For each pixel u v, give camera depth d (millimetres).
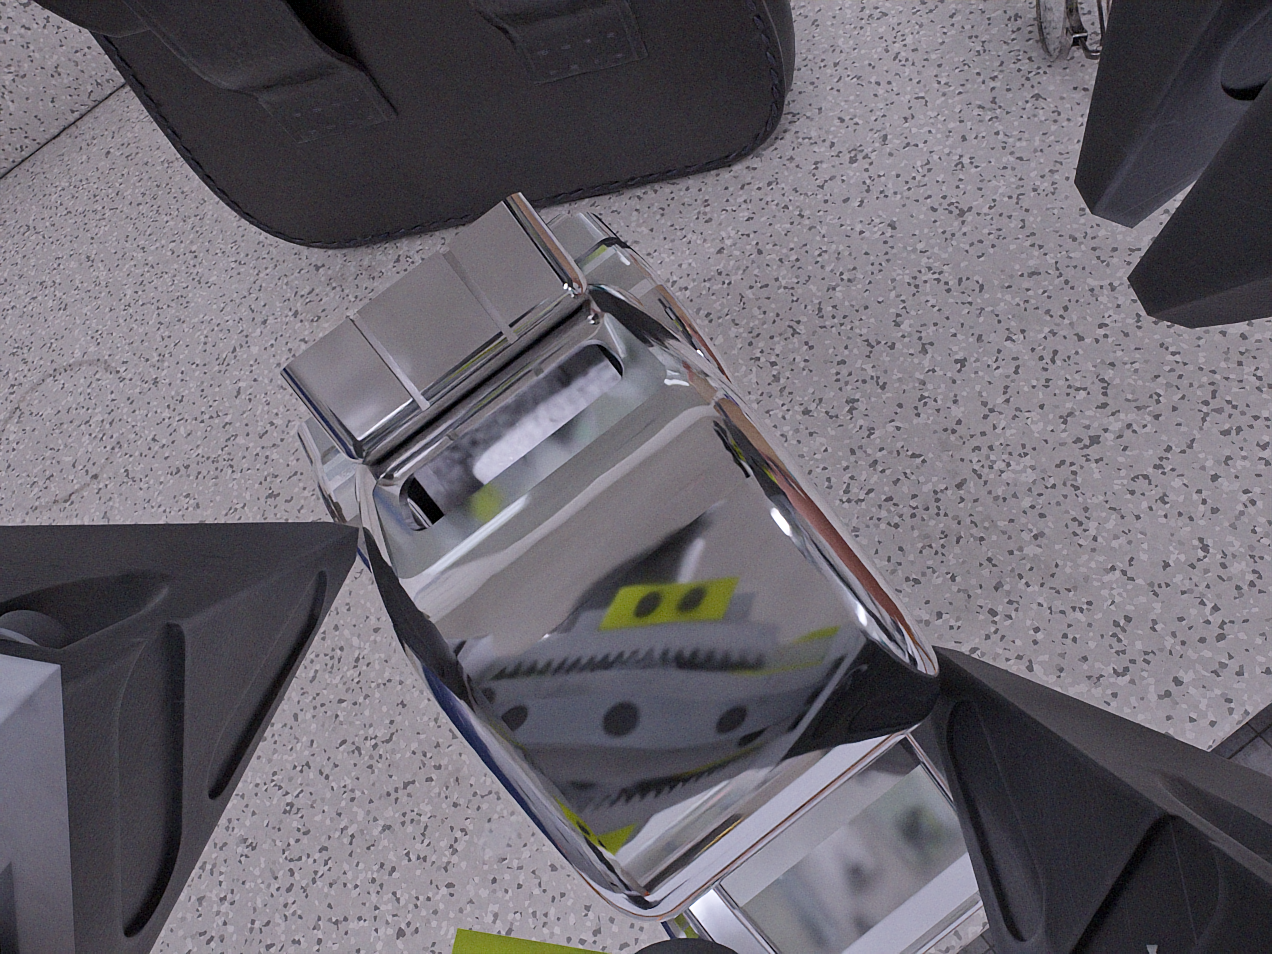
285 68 266
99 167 443
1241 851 66
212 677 74
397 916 263
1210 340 262
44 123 454
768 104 302
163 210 417
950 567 258
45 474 372
